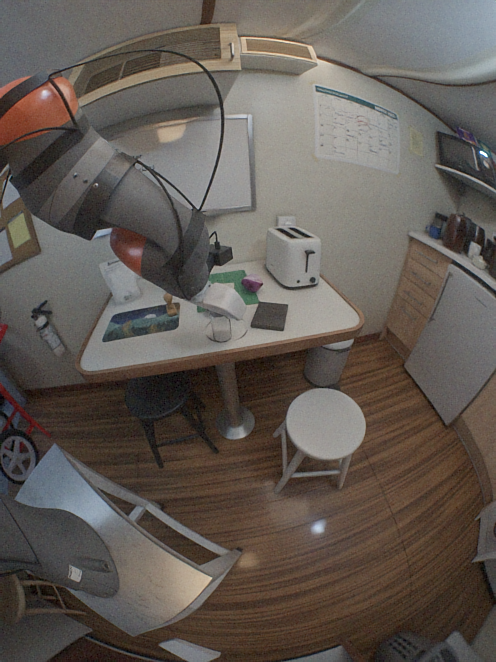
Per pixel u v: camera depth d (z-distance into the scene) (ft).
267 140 2.391
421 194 3.101
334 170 2.775
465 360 2.783
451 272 2.843
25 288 2.813
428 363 3.744
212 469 3.318
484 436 2.203
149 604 0.423
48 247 2.575
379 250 3.835
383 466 3.046
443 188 2.981
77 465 1.329
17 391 3.896
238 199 2.865
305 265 2.581
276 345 1.993
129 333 2.260
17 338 3.328
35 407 4.088
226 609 1.368
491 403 2.174
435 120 1.719
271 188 2.868
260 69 1.530
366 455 3.263
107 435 3.743
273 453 3.498
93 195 0.627
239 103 1.961
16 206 1.860
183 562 0.742
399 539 1.941
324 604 1.262
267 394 4.461
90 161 0.540
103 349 2.085
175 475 3.223
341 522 2.461
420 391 4.099
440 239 3.377
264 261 3.553
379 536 2.114
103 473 3.126
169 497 2.921
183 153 2.302
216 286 1.578
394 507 2.435
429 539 1.653
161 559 0.739
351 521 2.440
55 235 2.508
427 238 3.248
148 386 2.904
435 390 3.564
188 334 2.201
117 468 3.238
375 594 1.073
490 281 2.023
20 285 2.740
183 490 3.027
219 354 1.929
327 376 4.200
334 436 2.235
